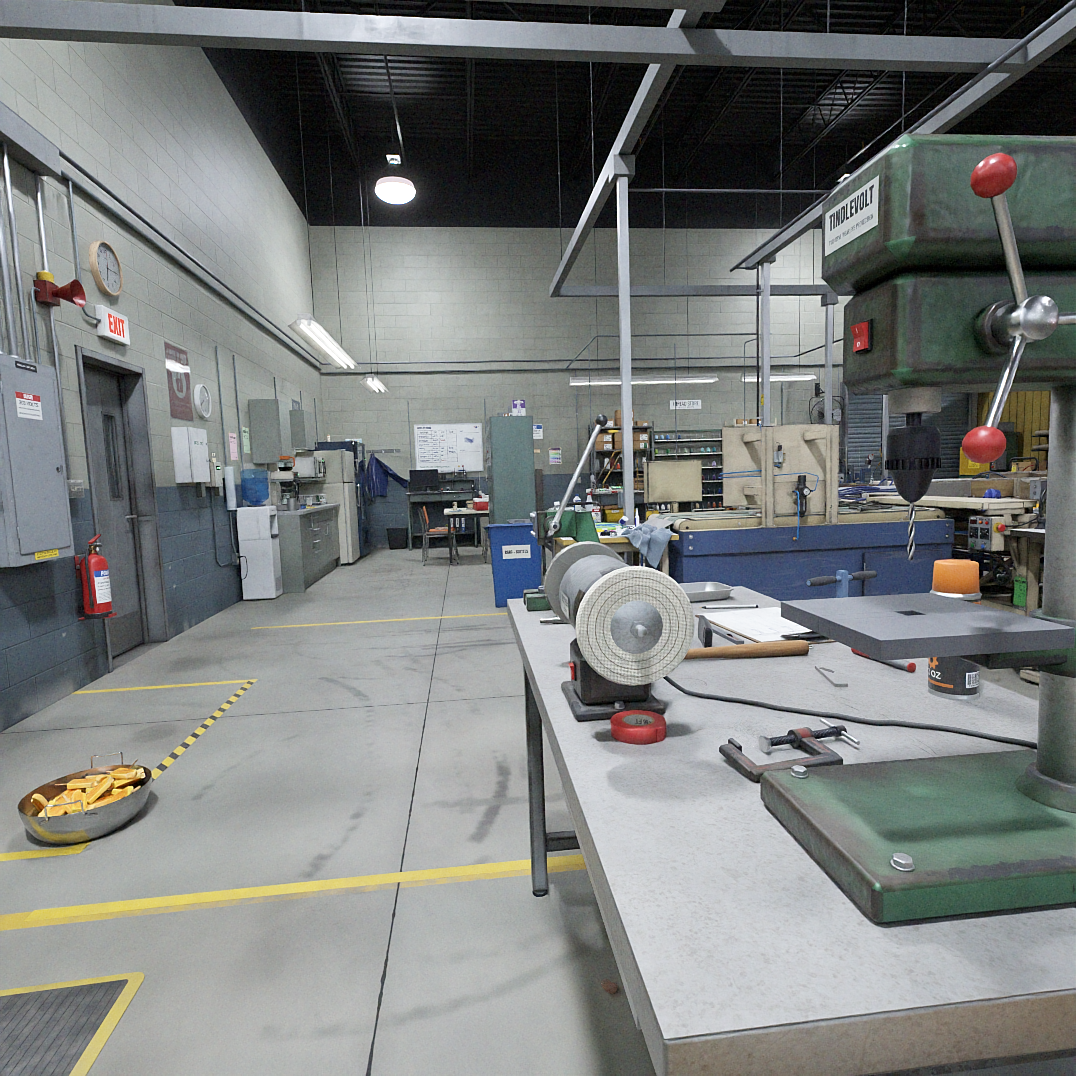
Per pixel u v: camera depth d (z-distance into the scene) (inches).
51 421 144.91
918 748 32.05
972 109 143.09
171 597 212.27
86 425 168.06
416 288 456.00
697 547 143.74
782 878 22.30
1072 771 23.67
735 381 487.45
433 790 101.93
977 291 20.49
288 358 372.05
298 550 288.87
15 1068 55.38
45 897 78.86
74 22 108.79
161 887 79.87
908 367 20.58
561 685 42.15
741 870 22.81
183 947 69.37
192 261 235.58
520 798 98.44
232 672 170.29
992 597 197.22
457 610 239.64
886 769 26.95
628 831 25.50
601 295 297.16
